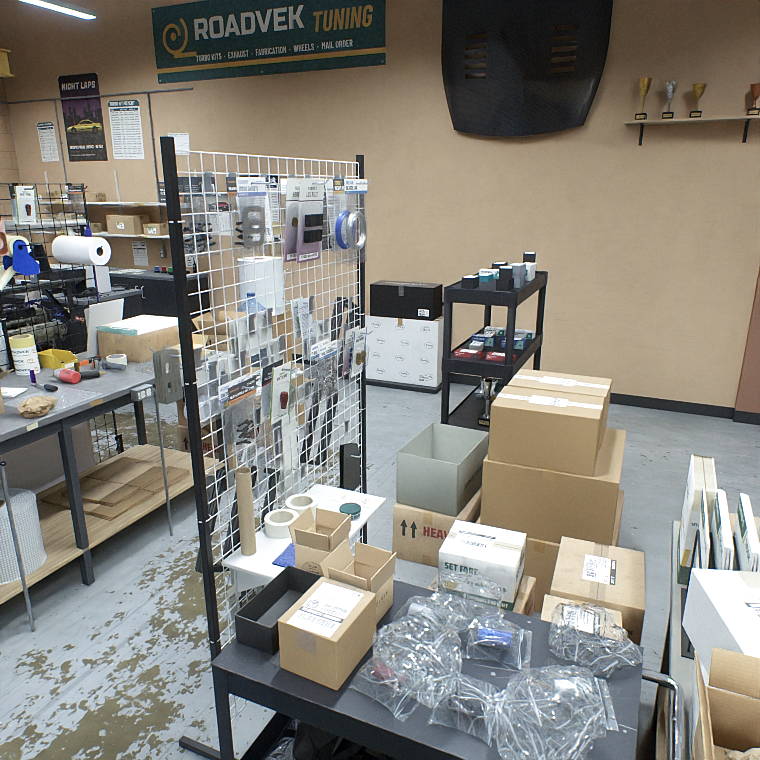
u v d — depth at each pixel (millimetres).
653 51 4684
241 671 1305
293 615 1290
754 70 4465
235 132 6340
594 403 2679
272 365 1981
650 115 4804
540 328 4050
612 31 4758
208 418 1775
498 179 5399
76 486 2873
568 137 5083
